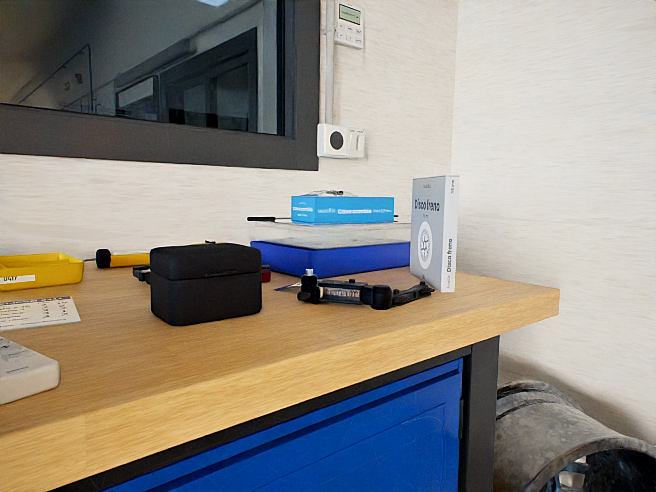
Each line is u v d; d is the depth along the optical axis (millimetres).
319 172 1419
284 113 1357
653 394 1365
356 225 1538
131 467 387
